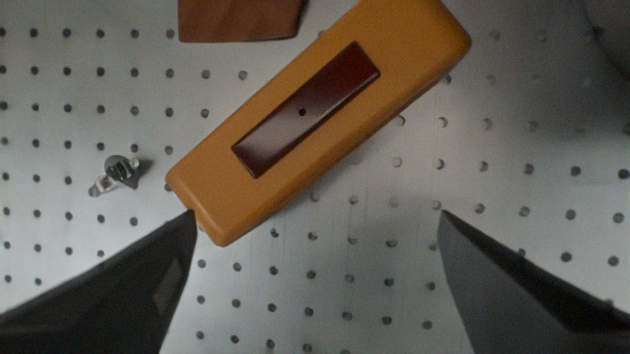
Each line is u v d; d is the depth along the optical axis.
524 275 0.088
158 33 0.269
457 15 0.239
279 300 0.272
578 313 0.076
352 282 0.263
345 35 0.171
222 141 0.183
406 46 0.167
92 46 0.277
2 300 0.306
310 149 0.177
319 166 0.179
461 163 0.246
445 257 0.120
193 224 0.124
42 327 0.072
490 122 0.244
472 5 0.237
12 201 0.298
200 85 0.268
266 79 0.260
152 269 0.099
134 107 0.279
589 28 0.229
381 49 0.169
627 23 0.192
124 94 0.277
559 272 0.242
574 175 0.240
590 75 0.231
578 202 0.237
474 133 0.243
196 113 0.270
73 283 0.085
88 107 0.282
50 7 0.280
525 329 0.083
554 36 0.232
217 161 0.185
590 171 0.235
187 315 0.283
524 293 0.083
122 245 0.287
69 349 0.073
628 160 0.231
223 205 0.186
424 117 0.247
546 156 0.238
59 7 0.279
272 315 0.273
